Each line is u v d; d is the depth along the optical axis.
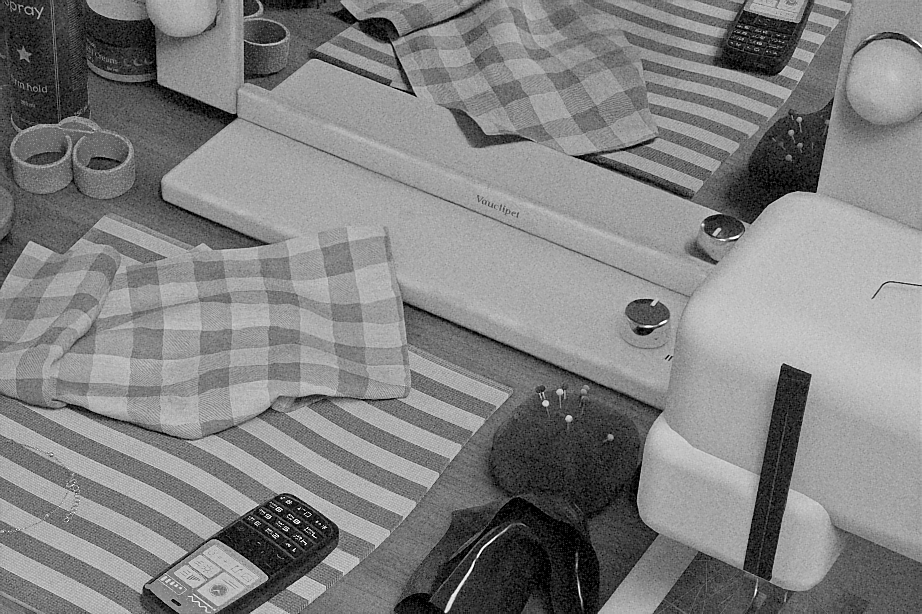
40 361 1.223
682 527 0.950
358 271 1.317
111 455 1.207
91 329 1.280
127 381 1.244
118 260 1.315
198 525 1.170
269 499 1.168
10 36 1.391
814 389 0.882
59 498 1.179
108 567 1.142
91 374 1.241
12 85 1.416
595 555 1.093
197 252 1.335
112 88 1.479
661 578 1.056
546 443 1.173
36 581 1.131
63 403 1.228
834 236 0.932
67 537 1.157
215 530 1.167
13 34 1.387
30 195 1.384
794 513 0.914
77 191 1.390
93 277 1.290
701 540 0.948
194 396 1.227
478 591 1.087
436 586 1.121
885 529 0.899
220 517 1.175
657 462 0.939
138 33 1.457
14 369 1.228
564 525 1.127
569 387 1.273
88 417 1.229
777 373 0.888
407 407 1.247
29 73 1.399
